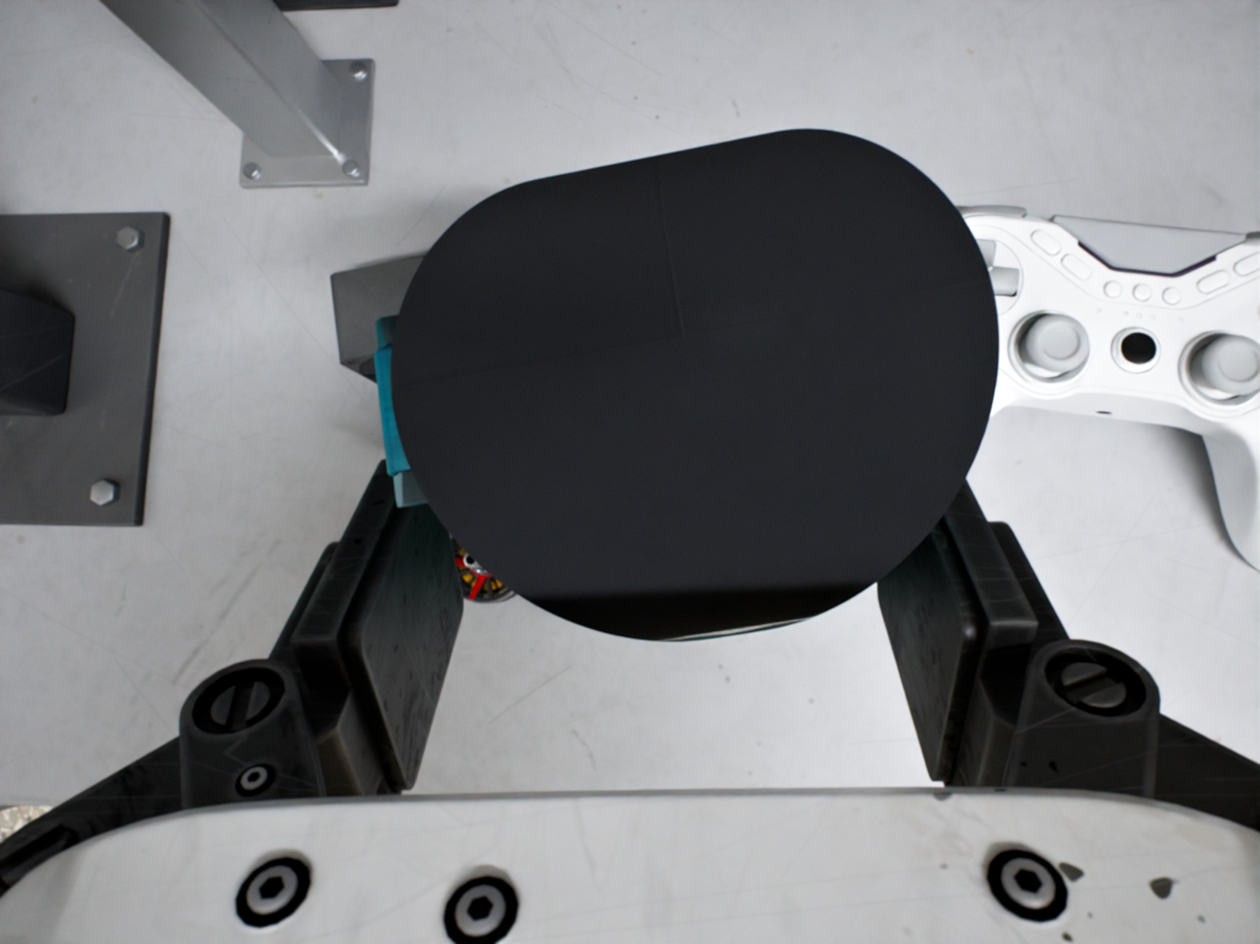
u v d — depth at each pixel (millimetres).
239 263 332
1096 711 88
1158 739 90
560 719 299
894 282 93
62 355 323
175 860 63
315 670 100
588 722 297
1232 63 303
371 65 333
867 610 292
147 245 332
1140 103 304
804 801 64
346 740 100
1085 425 293
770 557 97
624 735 296
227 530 319
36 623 323
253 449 322
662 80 324
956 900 57
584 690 299
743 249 96
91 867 63
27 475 325
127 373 326
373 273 281
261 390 325
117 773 94
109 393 326
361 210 330
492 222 103
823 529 95
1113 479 290
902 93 314
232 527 319
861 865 59
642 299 96
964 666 99
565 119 326
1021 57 311
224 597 316
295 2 333
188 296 333
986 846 60
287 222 332
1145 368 253
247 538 318
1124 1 309
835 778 287
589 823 63
